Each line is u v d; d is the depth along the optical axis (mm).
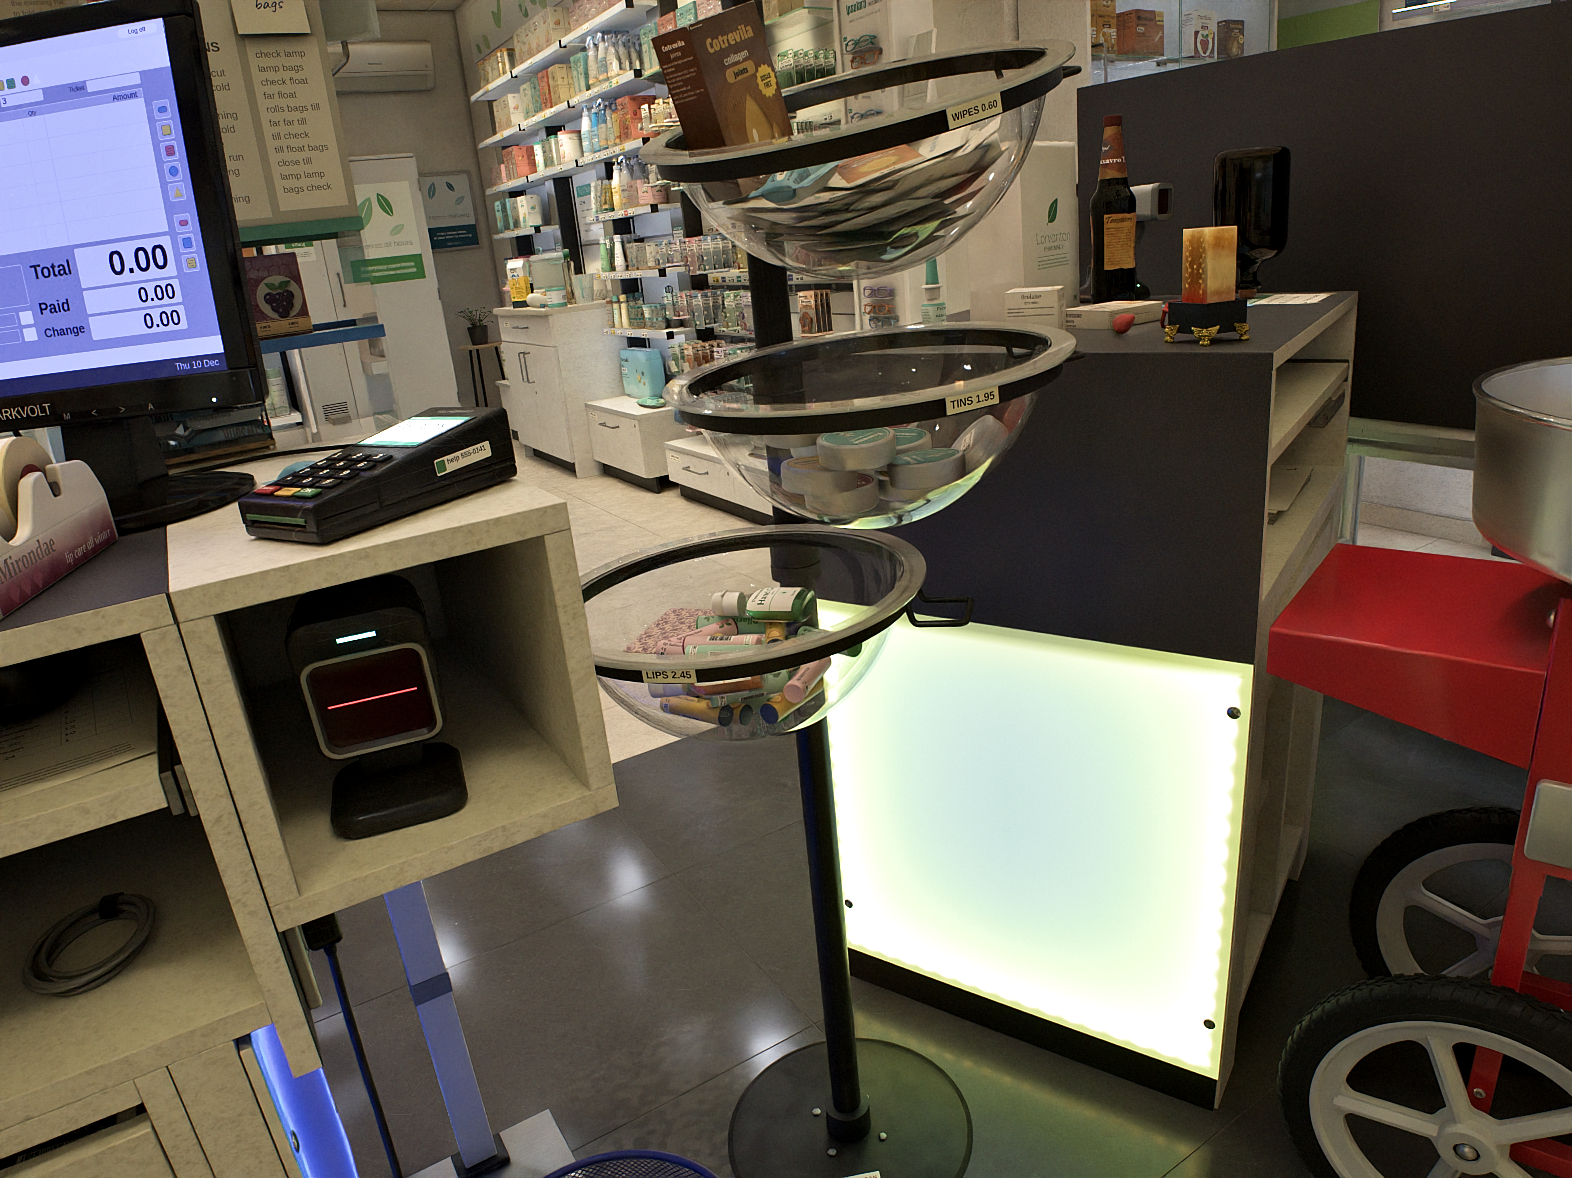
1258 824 1470
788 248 3643
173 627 540
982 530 1223
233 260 655
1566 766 873
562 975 1694
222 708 563
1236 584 1067
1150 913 1265
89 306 662
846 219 733
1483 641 932
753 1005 1588
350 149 6746
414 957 1202
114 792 545
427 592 1009
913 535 1282
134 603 527
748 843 2022
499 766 753
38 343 670
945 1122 1331
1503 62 1293
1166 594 1115
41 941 666
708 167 679
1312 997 1481
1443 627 971
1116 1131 1298
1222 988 1239
